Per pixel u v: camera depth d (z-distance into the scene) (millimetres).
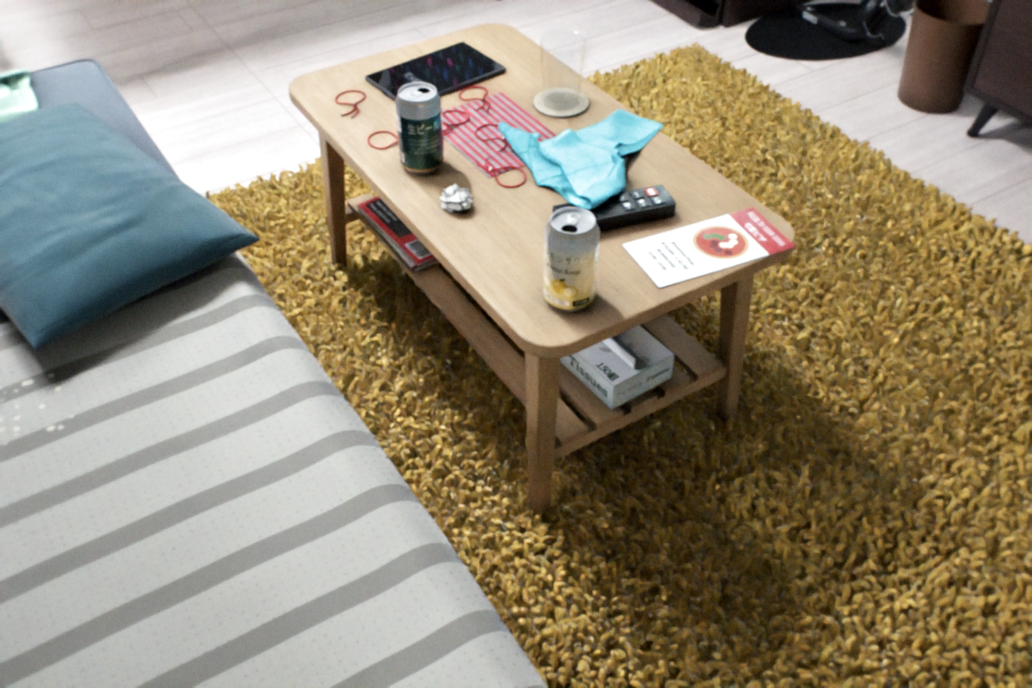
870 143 2300
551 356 1247
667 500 1535
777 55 2595
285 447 1101
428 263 1733
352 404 1678
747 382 1708
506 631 955
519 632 1372
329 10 2810
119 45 2658
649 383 1509
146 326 1246
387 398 1684
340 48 2644
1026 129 2343
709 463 1579
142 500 1049
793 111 2374
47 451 1098
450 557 1009
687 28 2725
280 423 1126
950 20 2392
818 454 1598
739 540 1478
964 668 1321
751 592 1400
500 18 2771
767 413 1662
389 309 1858
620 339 1529
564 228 1223
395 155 1550
